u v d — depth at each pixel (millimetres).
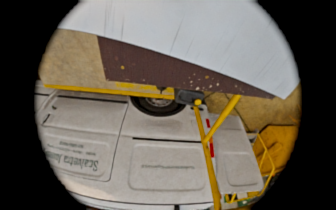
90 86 1273
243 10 178
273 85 292
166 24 199
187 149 1238
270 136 2732
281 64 247
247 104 2390
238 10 179
